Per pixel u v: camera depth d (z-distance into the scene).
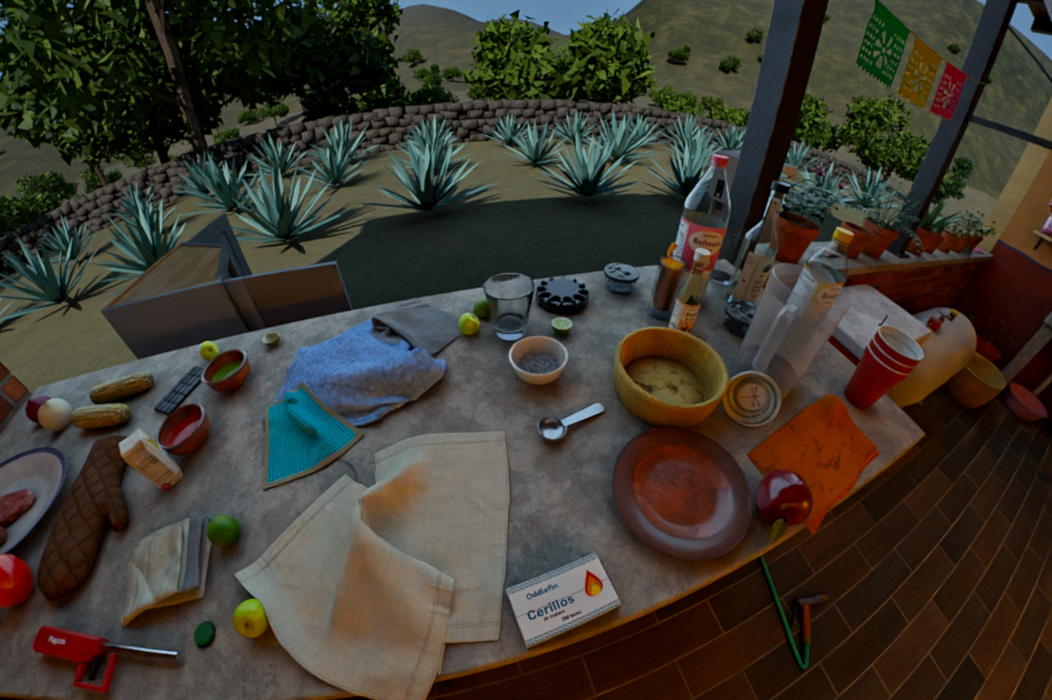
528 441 0.508
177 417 0.460
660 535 0.385
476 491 0.444
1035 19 0.887
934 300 1.928
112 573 0.288
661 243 3.250
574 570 0.353
